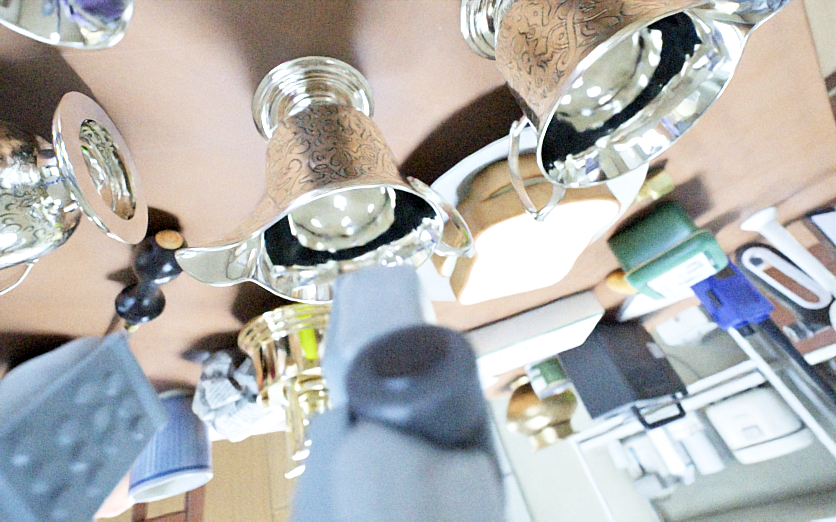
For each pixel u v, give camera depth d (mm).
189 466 367
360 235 196
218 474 1831
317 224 196
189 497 807
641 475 1885
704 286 493
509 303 507
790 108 346
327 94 192
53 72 158
